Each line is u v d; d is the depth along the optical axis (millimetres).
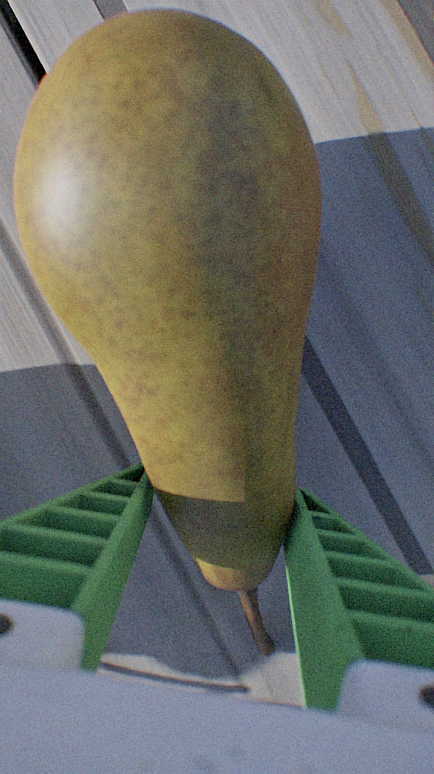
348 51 173
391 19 172
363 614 95
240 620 177
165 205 103
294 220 115
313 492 175
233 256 109
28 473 182
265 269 113
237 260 110
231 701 59
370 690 76
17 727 52
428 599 105
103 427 180
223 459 126
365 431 173
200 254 107
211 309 112
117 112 102
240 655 177
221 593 177
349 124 173
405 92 172
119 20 112
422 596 106
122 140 102
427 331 172
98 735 52
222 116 104
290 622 175
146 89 102
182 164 102
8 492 183
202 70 105
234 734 55
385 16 172
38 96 116
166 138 101
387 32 172
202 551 140
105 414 180
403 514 173
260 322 117
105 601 99
